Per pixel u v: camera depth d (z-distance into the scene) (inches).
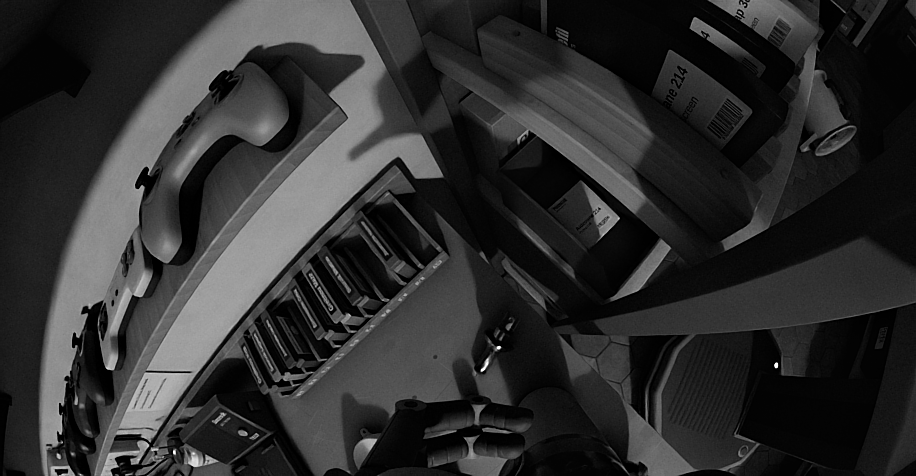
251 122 5.86
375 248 14.36
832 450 9.92
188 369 14.45
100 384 5.46
